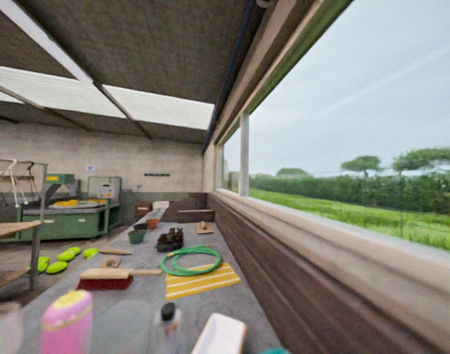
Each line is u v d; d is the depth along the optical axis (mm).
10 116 2813
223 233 1029
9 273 1351
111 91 1753
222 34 980
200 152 3827
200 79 1442
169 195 3635
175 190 3668
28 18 866
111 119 2626
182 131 3020
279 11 486
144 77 1471
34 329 386
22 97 1991
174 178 3671
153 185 3564
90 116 2557
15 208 2356
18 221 2309
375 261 250
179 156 3712
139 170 3508
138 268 659
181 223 1358
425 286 190
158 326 322
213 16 879
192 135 3225
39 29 929
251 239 555
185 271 606
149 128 2967
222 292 523
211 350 329
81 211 2472
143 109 2163
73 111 2386
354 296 224
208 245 874
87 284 525
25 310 441
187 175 3740
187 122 2530
